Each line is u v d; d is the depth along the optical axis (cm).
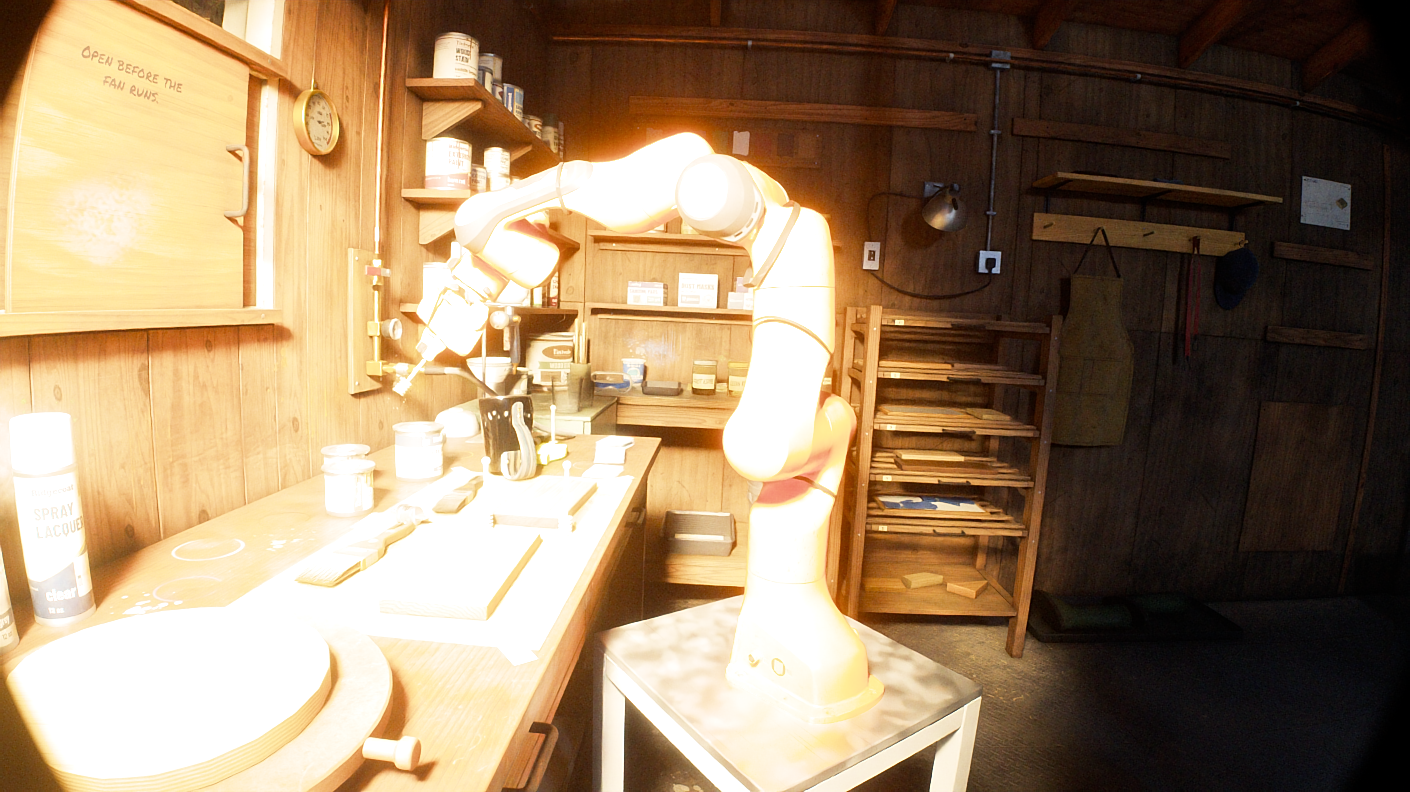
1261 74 252.4
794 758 71.4
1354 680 201.3
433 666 59.2
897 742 77.5
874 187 262.8
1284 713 187.6
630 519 141.3
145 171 75.9
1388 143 253.1
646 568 233.3
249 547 83.3
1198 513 275.1
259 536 87.6
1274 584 278.2
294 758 39.1
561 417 178.4
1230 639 242.7
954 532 227.7
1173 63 253.4
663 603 268.5
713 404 223.9
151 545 80.2
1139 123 256.9
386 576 78.2
